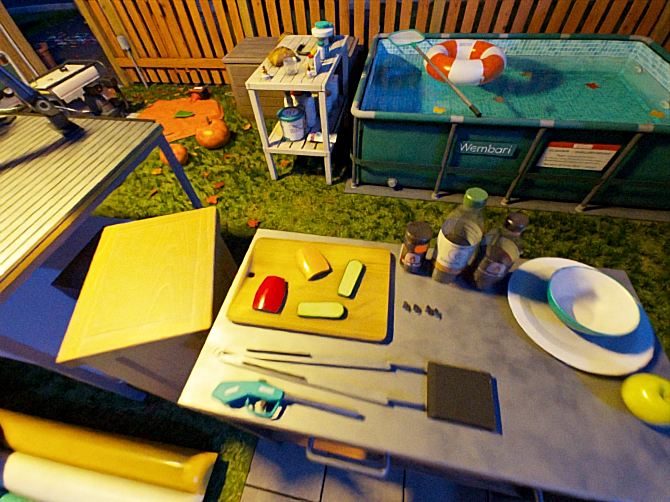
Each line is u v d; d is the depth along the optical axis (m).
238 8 3.008
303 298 0.659
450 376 0.543
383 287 0.665
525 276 0.662
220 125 2.577
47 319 1.416
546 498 0.797
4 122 1.320
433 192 2.088
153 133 1.219
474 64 2.062
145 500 1.049
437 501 1.098
